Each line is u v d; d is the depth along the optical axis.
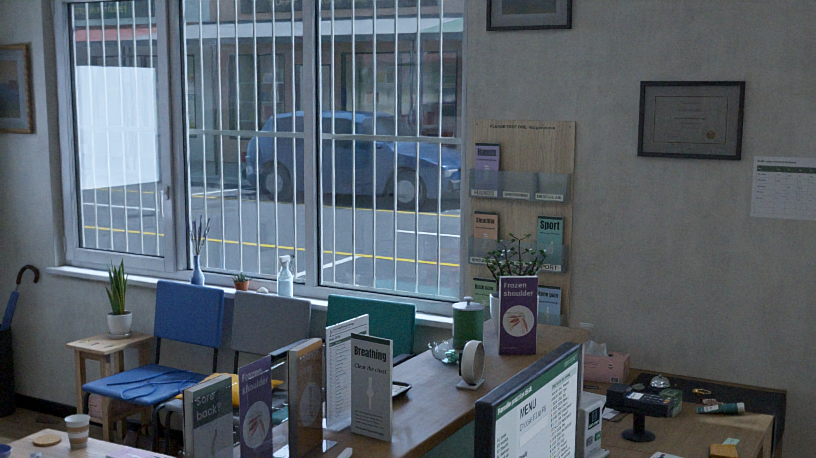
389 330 3.995
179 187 4.682
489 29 3.696
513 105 3.717
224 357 4.605
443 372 2.390
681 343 3.525
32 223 5.132
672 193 3.467
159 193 4.653
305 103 4.260
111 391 4.204
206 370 4.672
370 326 4.036
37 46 4.933
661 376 3.354
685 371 3.532
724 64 3.321
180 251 4.735
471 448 2.522
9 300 5.164
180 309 4.542
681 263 3.486
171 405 4.034
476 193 3.780
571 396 2.342
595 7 3.511
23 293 5.242
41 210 5.084
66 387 5.177
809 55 3.188
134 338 4.698
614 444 2.843
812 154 3.224
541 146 3.670
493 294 2.770
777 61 3.238
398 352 3.976
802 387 3.341
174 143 4.660
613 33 3.492
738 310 3.410
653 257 3.532
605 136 3.558
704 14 3.331
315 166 4.303
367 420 1.943
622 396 2.875
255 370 1.720
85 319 5.034
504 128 3.734
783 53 3.225
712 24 3.323
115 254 4.924
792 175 3.261
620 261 3.595
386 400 1.908
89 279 4.979
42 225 5.096
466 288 3.924
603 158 3.573
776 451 3.255
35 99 4.993
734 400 3.249
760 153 3.303
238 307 4.379
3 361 5.168
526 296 2.529
